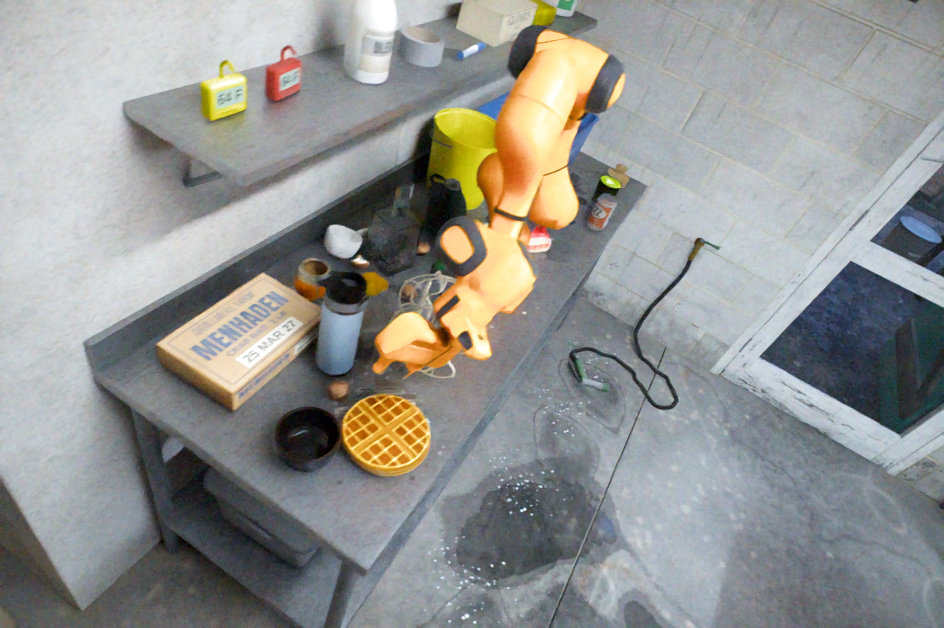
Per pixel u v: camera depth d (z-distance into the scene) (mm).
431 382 1285
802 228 2402
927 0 1856
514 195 1031
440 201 1560
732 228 2542
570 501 2199
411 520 1697
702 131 2388
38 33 704
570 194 1271
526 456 2291
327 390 1161
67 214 869
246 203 1222
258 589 1456
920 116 2021
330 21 1148
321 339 1145
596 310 3090
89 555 1419
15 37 685
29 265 859
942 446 2610
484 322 937
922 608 2298
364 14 1024
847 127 2142
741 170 2397
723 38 2179
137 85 856
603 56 1002
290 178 1311
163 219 1042
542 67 924
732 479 2505
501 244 916
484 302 915
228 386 1058
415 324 901
